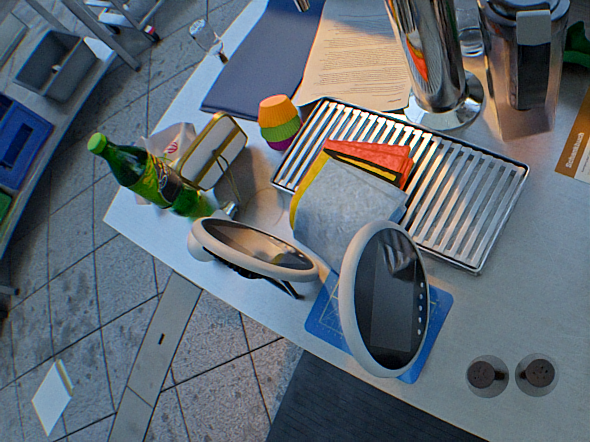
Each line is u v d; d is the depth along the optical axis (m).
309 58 0.675
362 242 0.436
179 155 0.618
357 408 1.415
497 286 0.595
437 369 0.570
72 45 1.512
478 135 0.644
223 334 1.466
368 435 1.396
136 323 1.466
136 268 1.518
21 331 1.439
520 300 0.591
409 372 0.566
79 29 1.889
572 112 0.654
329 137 0.641
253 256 0.457
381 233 0.473
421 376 0.568
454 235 0.607
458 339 0.579
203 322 1.474
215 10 1.842
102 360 1.426
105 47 1.554
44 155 1.414
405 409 1.419
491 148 0.640
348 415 1.409
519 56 0.402
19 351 1.416
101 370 1.416
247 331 1.470
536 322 0.585
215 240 0.428
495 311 0.588
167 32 1.822
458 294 0.592
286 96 0.604
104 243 1.547
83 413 1.371
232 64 0.675
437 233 0.584
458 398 0.563
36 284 1.494
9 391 1.368
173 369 1.430
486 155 0.613
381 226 0.470
